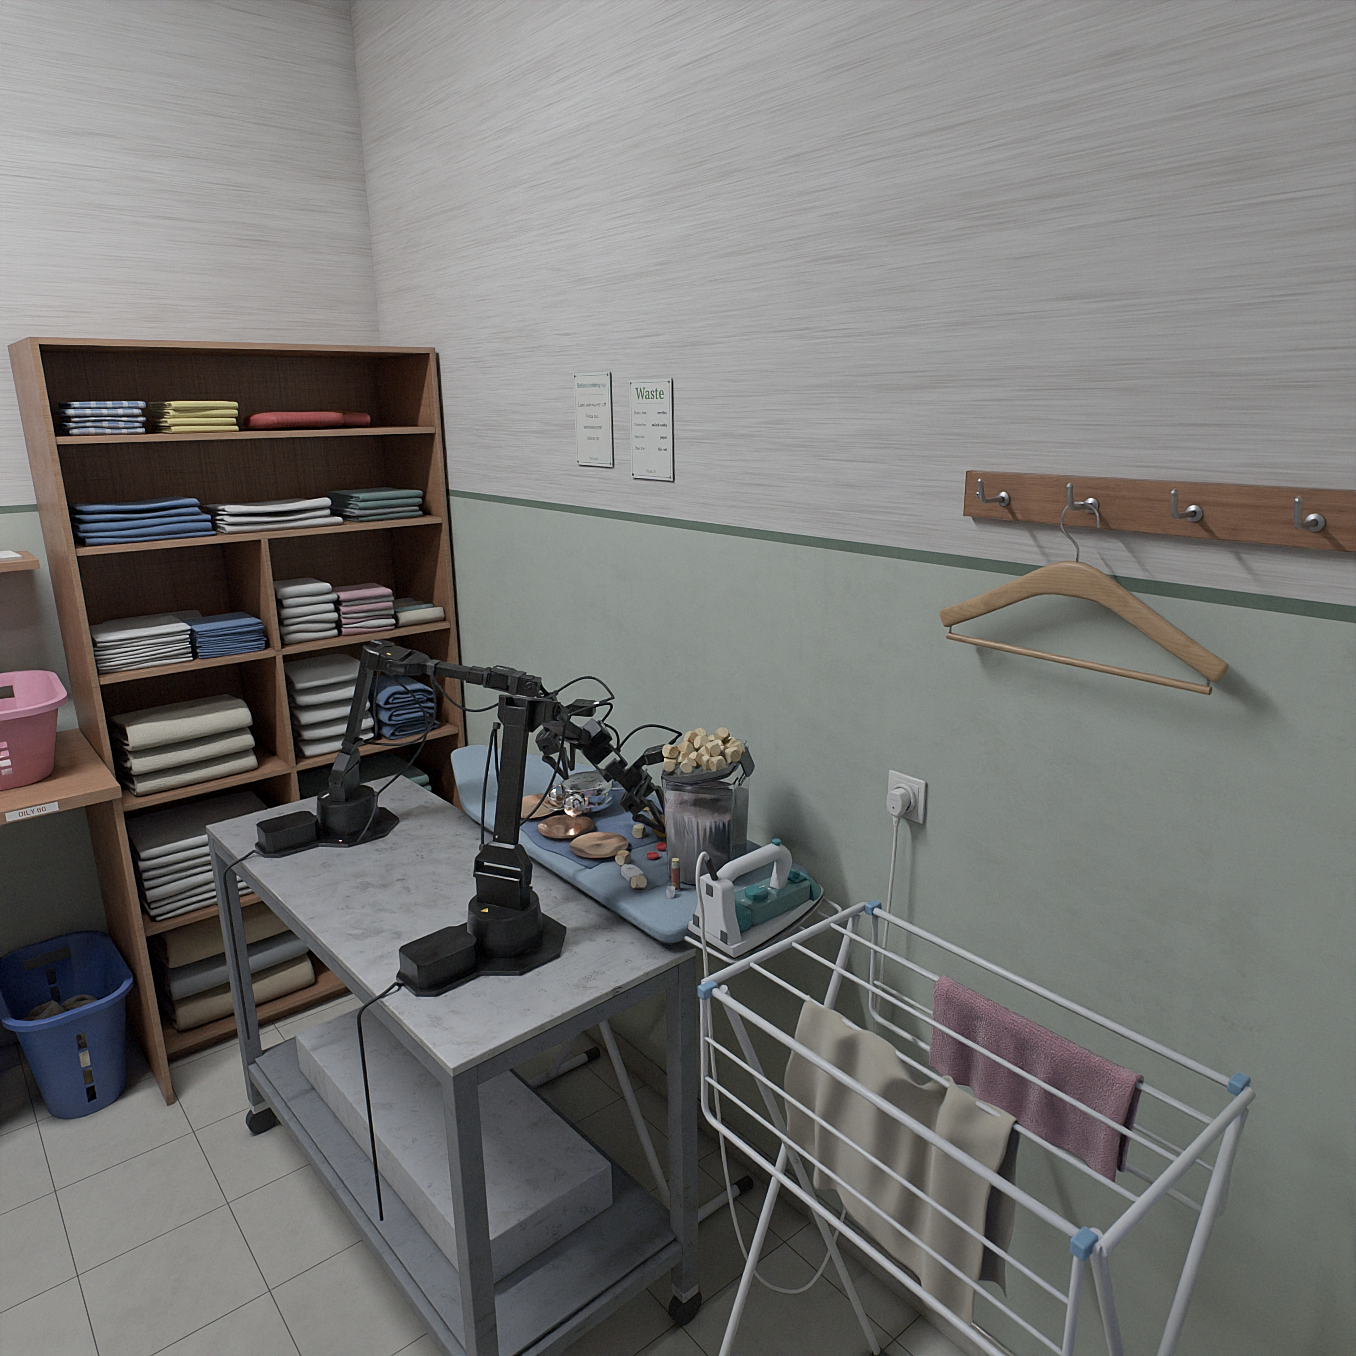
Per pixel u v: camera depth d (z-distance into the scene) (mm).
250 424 2620
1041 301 1391
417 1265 1820
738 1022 1391
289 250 2875
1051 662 1480
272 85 2762
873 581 1719
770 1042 2185
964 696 1614
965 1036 1332
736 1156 2354
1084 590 1362
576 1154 1948
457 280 2652
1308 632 1203
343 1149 2106
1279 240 1153
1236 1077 1152
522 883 1683
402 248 2866
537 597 2624
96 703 2419
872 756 1795
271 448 2935
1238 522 1226
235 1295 2014
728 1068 2329
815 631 1850
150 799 2549
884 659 1732
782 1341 1902
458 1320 1710
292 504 2667
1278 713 1246
